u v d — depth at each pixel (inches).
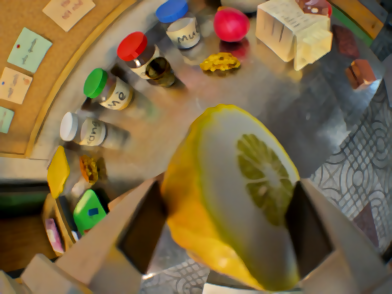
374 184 25.43
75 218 14.90
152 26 11.96
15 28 3.66
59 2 4.90
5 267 7.33
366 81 6.50
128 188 13.17
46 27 5.70
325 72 8.72
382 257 17.80
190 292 40.28
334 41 8.28
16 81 6.52
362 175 27.72
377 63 6.41
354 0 11.24
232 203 1.98
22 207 15.50
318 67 8.94
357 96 7.63
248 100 10.65
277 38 8.69
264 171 2.96
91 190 13.88
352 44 7.27
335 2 13.64
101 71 10.23
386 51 21.32
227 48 11.49
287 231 2.33
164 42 13.62
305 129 9.18
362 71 6.63
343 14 13.31
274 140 4.40
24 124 9.70
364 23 11.36
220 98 11.32
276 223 2.27
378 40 22.62
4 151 8.93
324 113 8.72
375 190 25.00
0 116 6.74
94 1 6.73
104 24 8.85
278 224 2.30
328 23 6.31
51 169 14.57
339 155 31.30
